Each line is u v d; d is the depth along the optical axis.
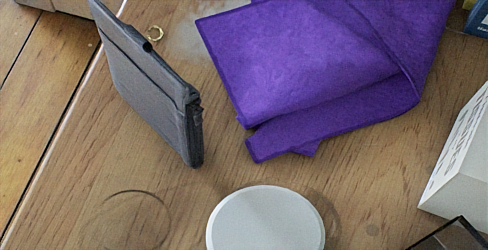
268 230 0.664
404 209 0.712
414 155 0.732
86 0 1.702
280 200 0.674
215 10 0.780
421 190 0.720
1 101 1.717
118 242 0.692
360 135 0.737
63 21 1.794
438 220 0.710
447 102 0.753
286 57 0.750
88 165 0.717
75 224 0.697
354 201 0.714
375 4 0.775
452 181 0.618
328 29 0.755
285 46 0.755
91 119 0.734
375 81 0.746
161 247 0.692
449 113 0.749
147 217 0.701
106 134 0.729
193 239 0.696
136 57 0.576
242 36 0.767
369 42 0.747
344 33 0.750
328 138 0.735
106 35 0.601
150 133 0.731
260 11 0.776
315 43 0.751
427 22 0.765
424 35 0.761
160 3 0.781
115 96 0.743
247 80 0.750
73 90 1.733
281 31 0.765
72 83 1.739
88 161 0.719
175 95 0.566
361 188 0.718
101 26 0.588
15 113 1.708
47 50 1.766
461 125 0.696
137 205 0.705
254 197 0.674
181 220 0.702
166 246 0.693
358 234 0.703
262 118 0.722
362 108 0.742
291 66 0.747
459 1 0.794
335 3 0.784
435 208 0.695
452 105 0.752
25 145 1.682
